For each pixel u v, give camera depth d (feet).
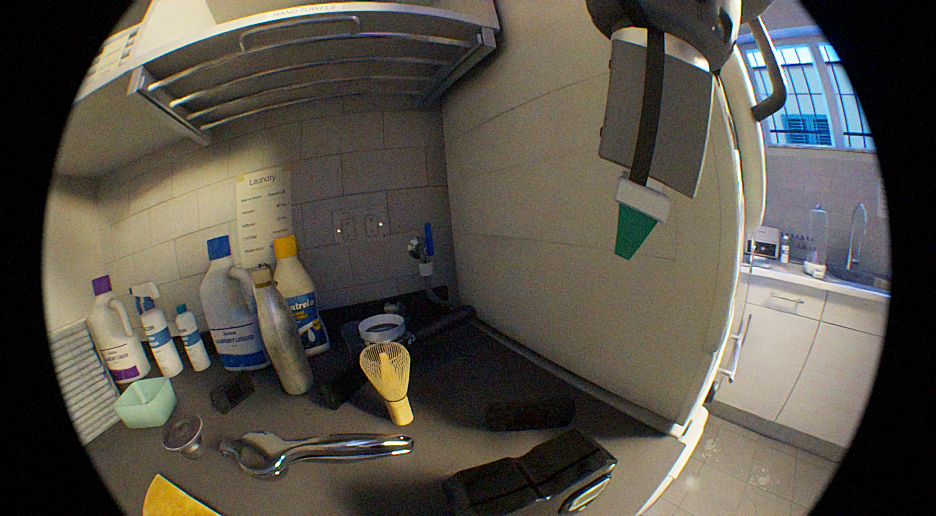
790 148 1.384
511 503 0.310
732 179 0.380
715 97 0.334
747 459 1.204
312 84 1.055
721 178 0.413
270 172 1.425
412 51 1.142
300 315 1.397
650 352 0.726
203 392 0.794
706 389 0.727
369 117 1.715
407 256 2.040
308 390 1.090
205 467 0.357
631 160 0.316
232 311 1.107
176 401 0.592
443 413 0.989
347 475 0.604
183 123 0.638
